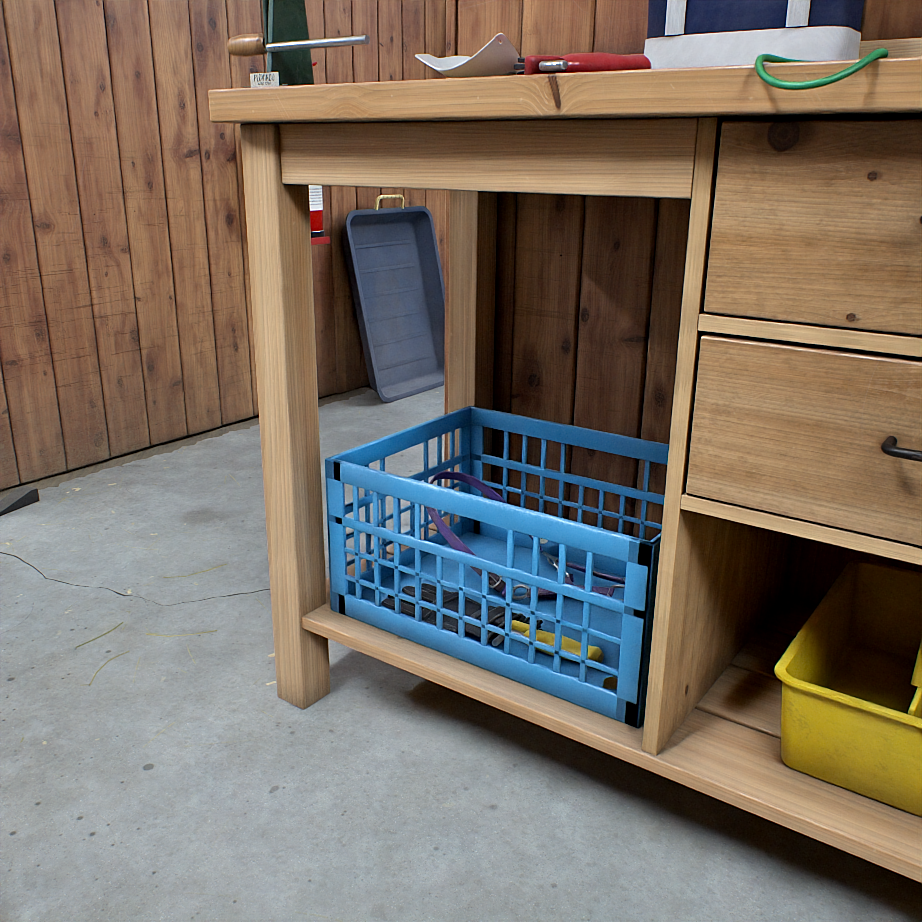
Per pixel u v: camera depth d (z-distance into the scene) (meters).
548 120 0.897
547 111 0.852
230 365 2.730
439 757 1.269
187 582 1.777
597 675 1.167
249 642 1.562
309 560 1.313
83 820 1.142
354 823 1.142
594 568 1.470
